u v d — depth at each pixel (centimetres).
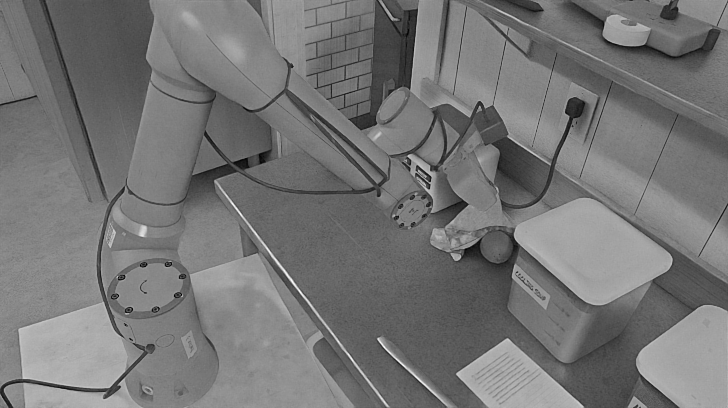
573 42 88.8
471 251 122.4
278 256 119.3
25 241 246.7
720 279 105.5
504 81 138.6
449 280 116.0
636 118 113.0
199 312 110.7
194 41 70.2
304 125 78.2
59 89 207.1
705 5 95.9
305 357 103.9
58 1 192.0
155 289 87.0
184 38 71.0
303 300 111.8
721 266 108.8
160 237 93.6
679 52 84.9
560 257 95.0
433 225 128.2
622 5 91.6
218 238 252.0
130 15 206.9
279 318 110.3
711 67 83.8
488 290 114.3
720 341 83.5
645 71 82.3
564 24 93.8
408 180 96.2
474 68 145.7
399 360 100.5
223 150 260.5
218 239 251.5
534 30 92.9
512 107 139.3
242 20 70.8
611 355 103.8
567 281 91.4
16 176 279.2
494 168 134.2
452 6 144.9
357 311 109.2
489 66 141.1
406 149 104.0
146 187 89.5
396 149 103.1
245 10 72.2
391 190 93.3
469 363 101.4
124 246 93.4
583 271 92.9
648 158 113.7
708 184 105.5
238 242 250.5
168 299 85.6
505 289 114.7
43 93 253.0
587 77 119.1
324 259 119.1
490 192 104.4
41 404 95.5
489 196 104.6
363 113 303.7
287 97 74.6
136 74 219.6
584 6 96.9
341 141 83.0
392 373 99.3
